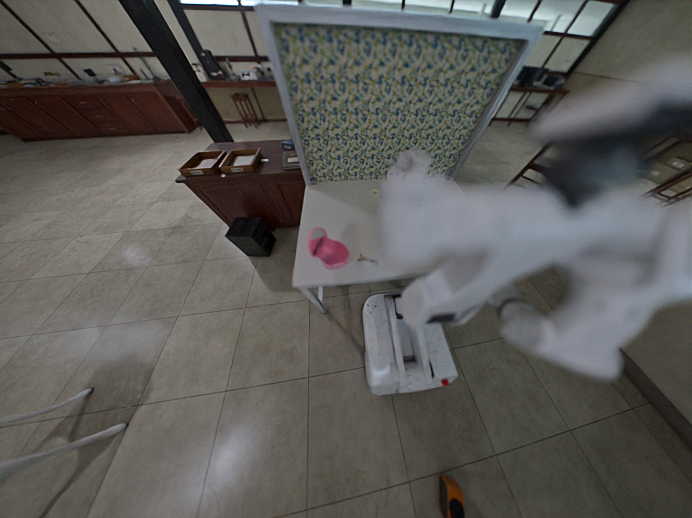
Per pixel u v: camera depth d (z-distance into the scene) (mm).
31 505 711
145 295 1340
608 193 213
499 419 963
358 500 772
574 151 167
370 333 904
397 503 770
